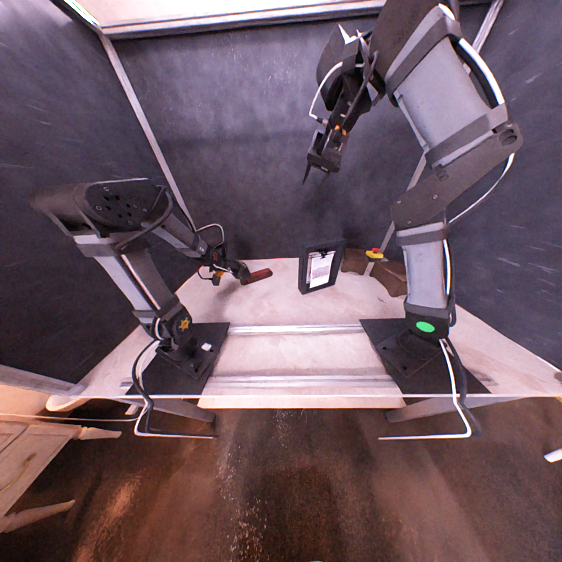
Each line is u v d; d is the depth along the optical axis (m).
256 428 0.778
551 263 0.303
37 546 0.537
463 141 0.155
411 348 0.305
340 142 0.243
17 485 0.473
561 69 0.285
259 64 0.424
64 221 0.171
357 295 0.538
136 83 0.448
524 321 0.337
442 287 0.232
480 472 0.626
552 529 0.517
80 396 0.303
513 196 0.348
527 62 0.322
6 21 0.255
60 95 0.315
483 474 0.621
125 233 0.200
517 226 0.345
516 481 0.603
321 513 0.564
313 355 0.351
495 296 0.386
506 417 0.767
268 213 0.701
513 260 0.354
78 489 0.639
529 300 0.331
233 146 0.542
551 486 0.589
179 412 0.561
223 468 0.669
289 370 0.324
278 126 0.509
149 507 0.593
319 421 0.789
